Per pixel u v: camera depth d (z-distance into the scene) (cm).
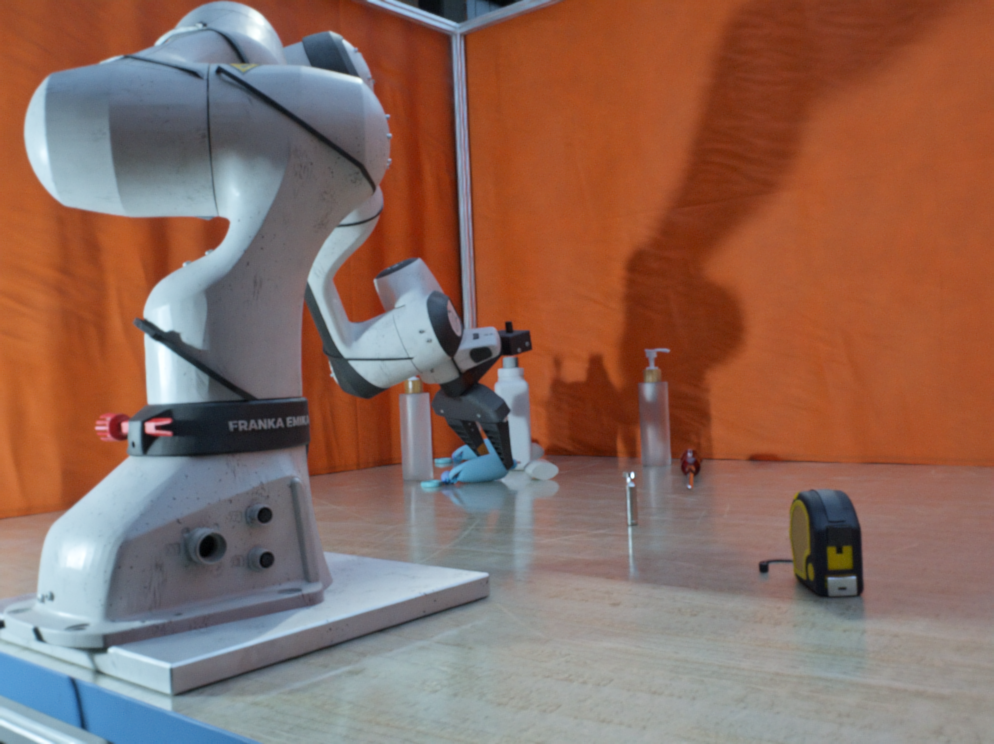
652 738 43.8
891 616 62.6
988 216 141.5
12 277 134.4
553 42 191.7
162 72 67.0
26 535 115.3
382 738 45.3
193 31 78.2
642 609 67.3
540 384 195.2
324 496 141.4
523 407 165.7
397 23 193.5
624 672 53.5
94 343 143.2
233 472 65.3
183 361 66.2
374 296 186.7
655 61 176.4
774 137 163.1
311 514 69.0
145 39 151.0
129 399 146.9
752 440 166.6
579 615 66.4
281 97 67.4
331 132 68.2
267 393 67.7
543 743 43.8
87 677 57.0
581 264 189.4
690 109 173.0
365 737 45.5
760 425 165.6
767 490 126.6
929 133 146.4
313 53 97.0
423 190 198.6
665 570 79.8
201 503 63.1
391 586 70.1
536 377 195.8
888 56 150.6
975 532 90.5
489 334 141.7
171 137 65.8
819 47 157.0
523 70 195.9
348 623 62.3
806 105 159.0
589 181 187.5
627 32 179.9
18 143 135.4
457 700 50.1
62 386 138.6
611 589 73.8
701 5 170.8
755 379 165.9
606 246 185.0
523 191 196.6
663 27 175.4
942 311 145.7
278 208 67.2
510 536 99.8
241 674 56.3
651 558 85.1
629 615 65.8
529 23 194.7
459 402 144.0
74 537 61.4
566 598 71.5
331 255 117.6
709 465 161.0
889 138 150.9
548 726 45.9
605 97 183.9
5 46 134.6
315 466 174.7
